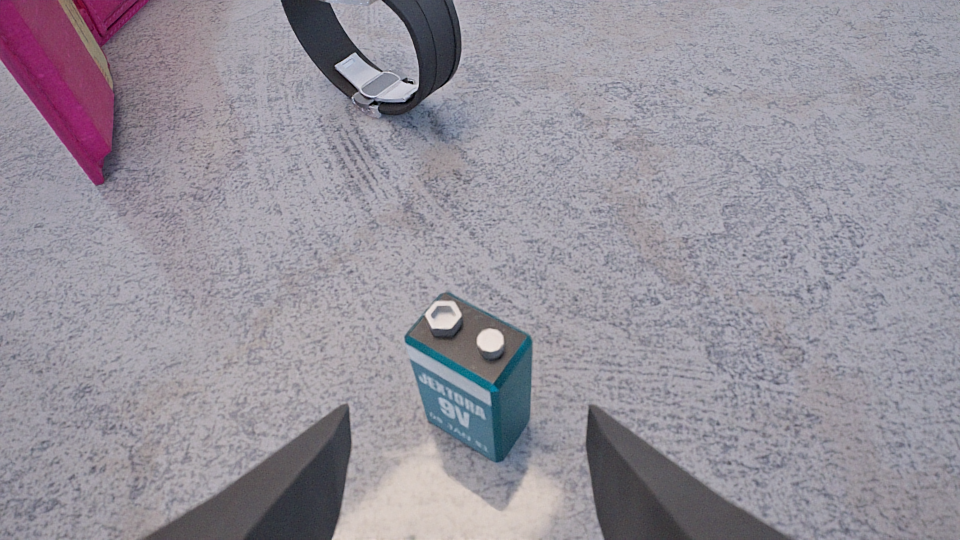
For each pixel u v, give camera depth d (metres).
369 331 0.191
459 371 0.131
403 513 0.156
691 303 0.192
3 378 0.188
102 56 0.279
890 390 0.170
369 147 0.247
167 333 0.195
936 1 0.294
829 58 0.269
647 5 0.304
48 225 0.229
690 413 0.169
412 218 0.221
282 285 0.205
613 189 0.225
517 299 0.196
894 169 0.224
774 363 0.177
